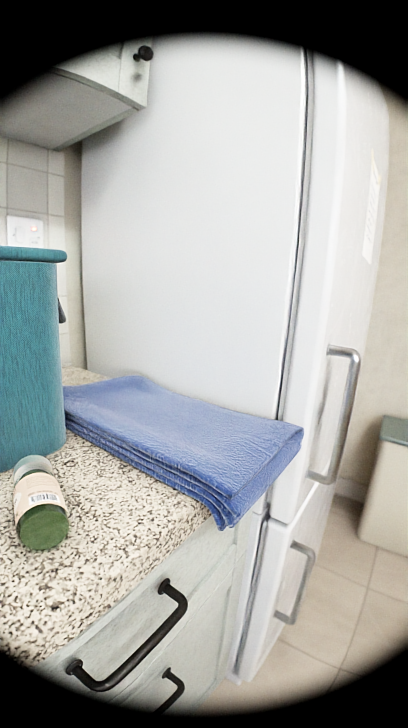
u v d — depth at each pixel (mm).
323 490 814
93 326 785
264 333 502
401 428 1278
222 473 314
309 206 420
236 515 289
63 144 626
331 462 516
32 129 540
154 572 310
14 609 185
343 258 464
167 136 532
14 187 606
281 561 580
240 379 549
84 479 343
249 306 509
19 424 343
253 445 383
